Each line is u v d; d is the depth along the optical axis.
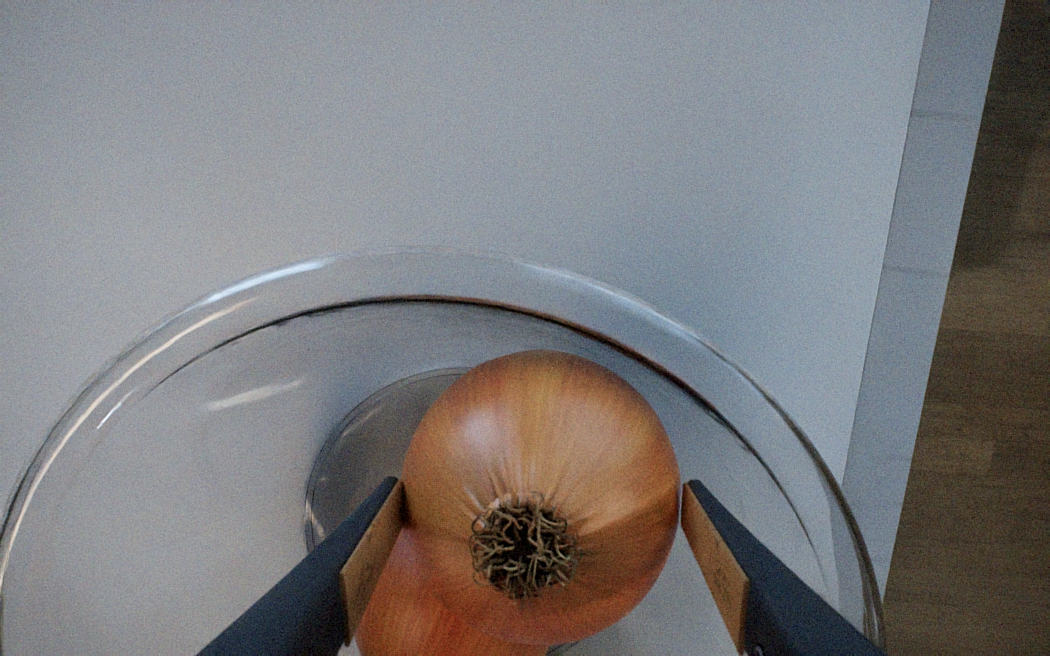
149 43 0.208
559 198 0.214
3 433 0.235
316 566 0.094
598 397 0.125
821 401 0.225
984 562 1.196
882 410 0.228
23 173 0.217
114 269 0.223
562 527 0.106
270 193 0.216
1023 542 1.186
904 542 1.192
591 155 0.211
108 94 0.212
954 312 1.110
